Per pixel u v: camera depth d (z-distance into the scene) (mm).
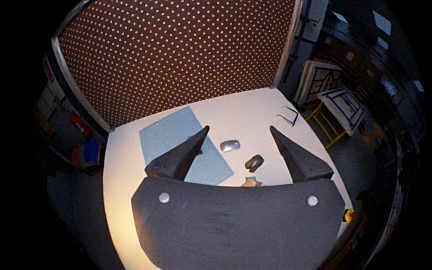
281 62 763
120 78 417
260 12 427
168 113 731
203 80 692
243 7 388
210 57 584
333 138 1579
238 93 884
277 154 593
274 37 585
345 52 1970
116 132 599
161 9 272
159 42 399
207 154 576
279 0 364
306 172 61
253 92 904
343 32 2587
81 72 208
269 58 719
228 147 585
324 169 59
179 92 688
